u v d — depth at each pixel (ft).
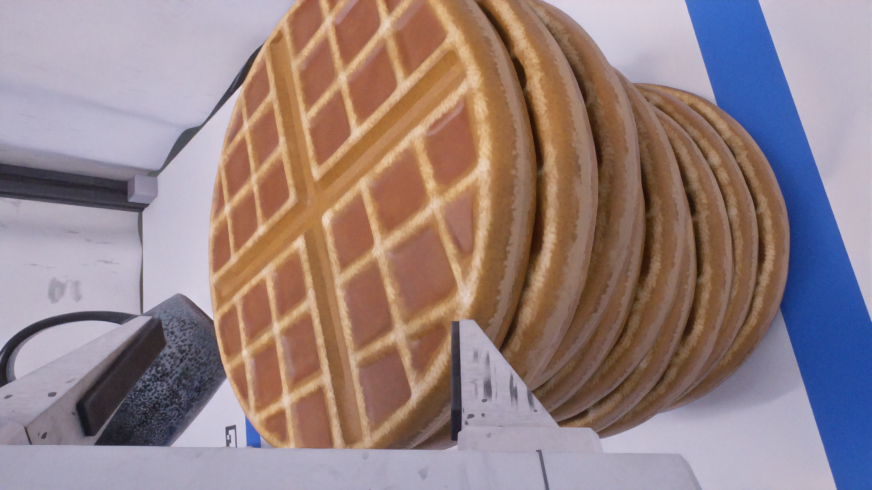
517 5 0.582
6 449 0.248
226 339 0.817
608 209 0.607
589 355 0.682
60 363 0.392
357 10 0.658
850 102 0.924
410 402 0.521
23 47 2.216
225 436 2.399
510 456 0.245
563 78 0.541
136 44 2.345
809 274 0.942
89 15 2.176
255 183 0.786
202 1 2.154
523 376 0.542
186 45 2.417
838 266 0.915
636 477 0.234
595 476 0.235
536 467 0.239
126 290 3.309
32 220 3.119
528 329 0.517
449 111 0.526
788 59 0.994
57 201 3.128
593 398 0.753
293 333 0.687
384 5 0.612
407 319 0.540
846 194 0.917
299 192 0.710
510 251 0.489
